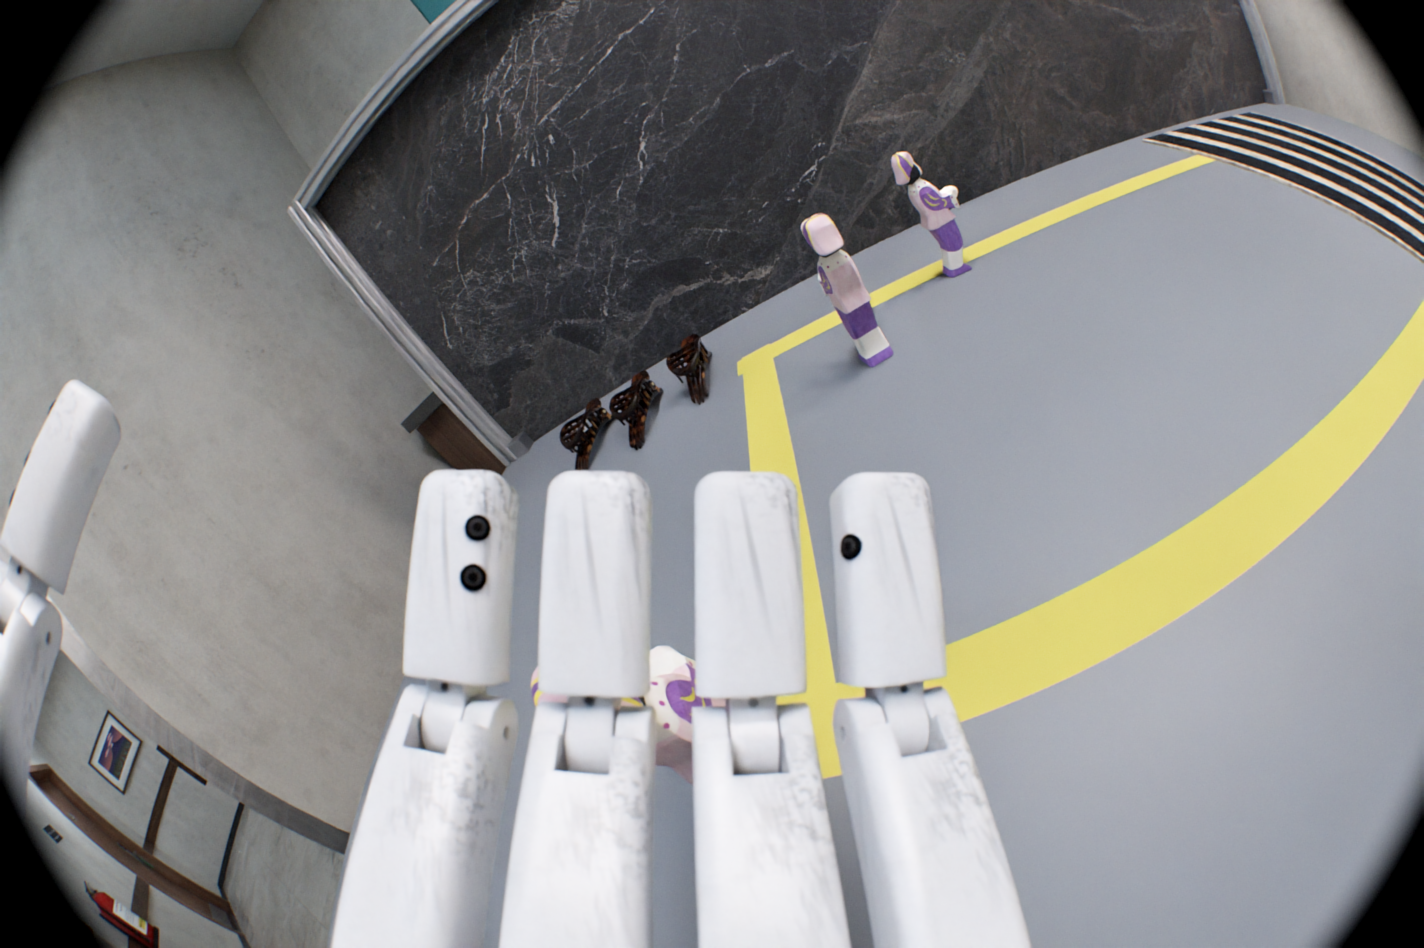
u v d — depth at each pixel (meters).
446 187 0.484
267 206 0.827
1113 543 0.154
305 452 0.846
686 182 0.503
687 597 0.282
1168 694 0.102
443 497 0.056
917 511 0.060
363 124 0.387
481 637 0.052
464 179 0.480
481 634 0.052
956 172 0.477
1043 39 0.336
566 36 0.378
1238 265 0.177
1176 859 0.062
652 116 0.451
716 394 0.468
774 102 0.440
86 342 0.295
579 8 0.355
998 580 0.179
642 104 0.441
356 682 0.752
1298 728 0.054
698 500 0.061
